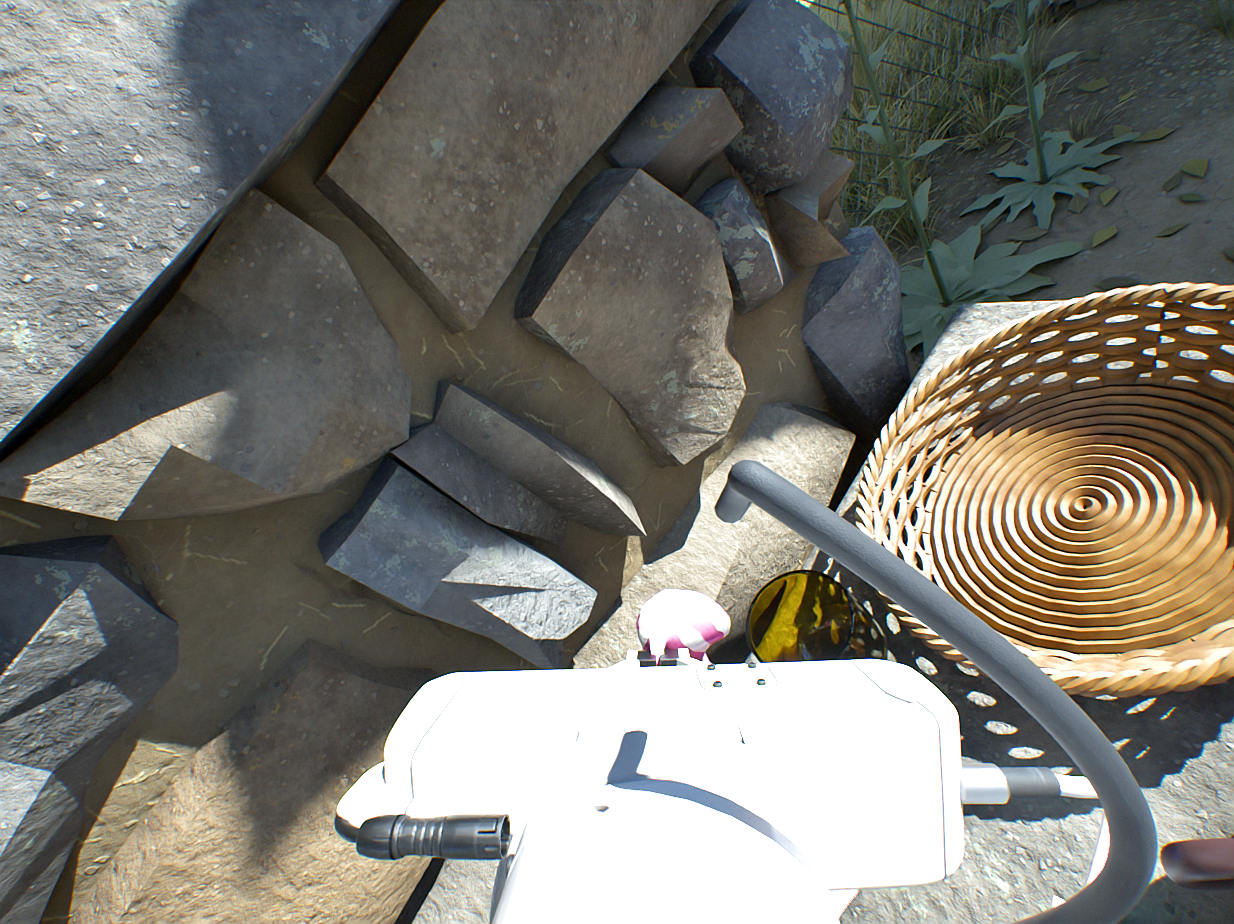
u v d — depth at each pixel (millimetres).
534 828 127
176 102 224
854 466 634
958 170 1451
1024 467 415
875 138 1014
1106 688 281
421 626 388
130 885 305
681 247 369
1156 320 377
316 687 343
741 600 484
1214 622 309
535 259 369
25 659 258
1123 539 355
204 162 225
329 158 296
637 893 90
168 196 222
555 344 382
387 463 338
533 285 356
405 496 332
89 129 217
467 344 360
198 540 303
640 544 482
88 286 217
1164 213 1040
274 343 288
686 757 131
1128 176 1129
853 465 633
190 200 225
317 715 345
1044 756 327
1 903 269
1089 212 1142
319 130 291
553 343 382
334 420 293
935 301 1263
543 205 343
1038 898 299
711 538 492
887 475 434
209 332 273
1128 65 1278
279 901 332
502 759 174
